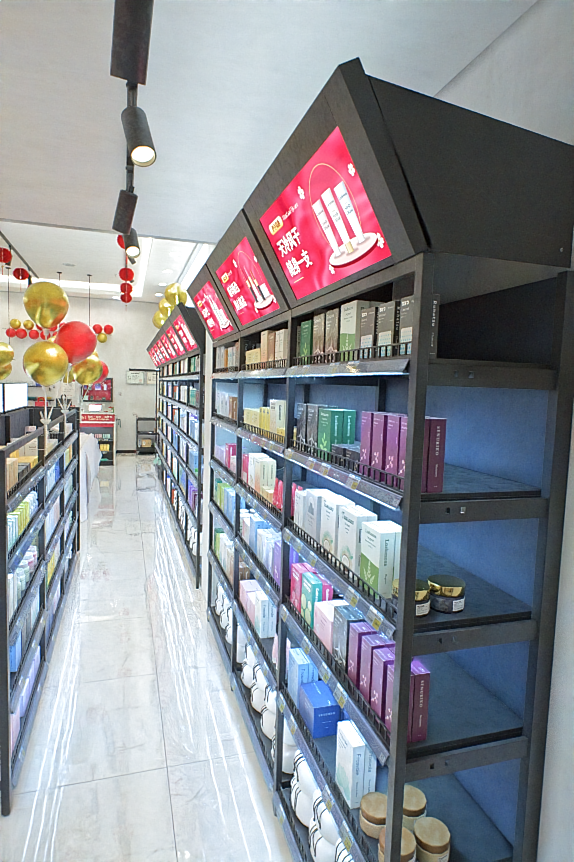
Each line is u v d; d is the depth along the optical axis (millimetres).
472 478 1410
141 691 2940
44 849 1934
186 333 4545
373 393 2178
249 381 2836
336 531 1605
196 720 2703
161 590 4377
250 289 2271
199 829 2043
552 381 1215
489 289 1518
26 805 2130
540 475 1302
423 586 1254
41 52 1630
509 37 1444
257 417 2537
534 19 1356
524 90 1388
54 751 2444
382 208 1126
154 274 9269
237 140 2174
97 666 3182
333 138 1165
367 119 1047
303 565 1991
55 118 2041
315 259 1554
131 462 11229
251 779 2311
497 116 1489
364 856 1335
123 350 12416
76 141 2232
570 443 1240
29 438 2463
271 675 2166
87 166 2489
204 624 3784
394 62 1621
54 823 2048
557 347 1214
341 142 1146
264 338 2410
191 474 4812
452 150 1108
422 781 1600
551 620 1271
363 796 1452
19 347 11758
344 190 1231
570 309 1200
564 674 1253
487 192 1143
